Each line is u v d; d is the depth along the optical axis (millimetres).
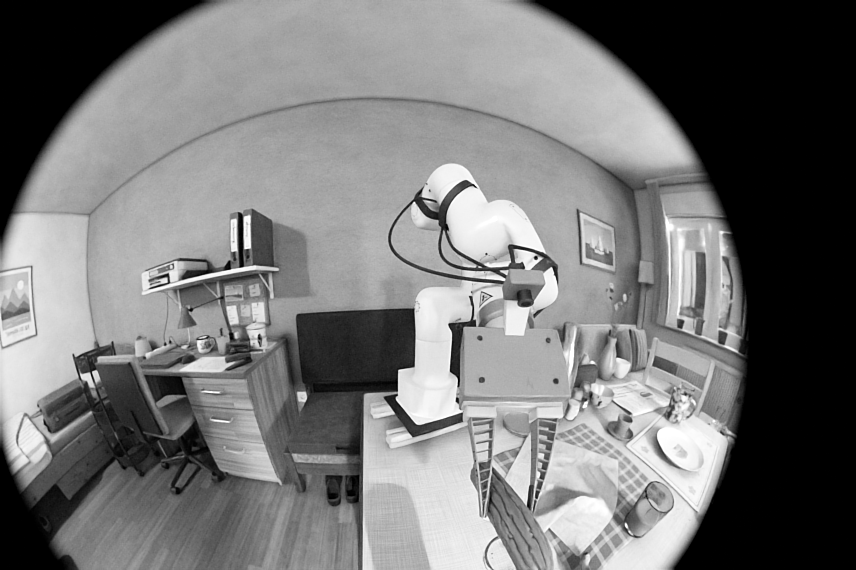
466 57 461
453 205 286
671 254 742
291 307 1376
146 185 1020
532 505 136
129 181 965
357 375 1350
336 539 765
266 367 1092
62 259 736
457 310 433
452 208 289
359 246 1280
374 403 564
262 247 1101
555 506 207
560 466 293
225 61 361
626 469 203
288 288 1342
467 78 641
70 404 590
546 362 186
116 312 1328
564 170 1046
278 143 1055
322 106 973
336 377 1353
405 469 375
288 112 974
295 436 931
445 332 439
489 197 1176
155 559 384
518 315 202
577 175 1042
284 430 1250
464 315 446
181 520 674
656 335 1109
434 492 315
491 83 624
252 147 1048
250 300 1349
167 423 845
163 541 504
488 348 215
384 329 1292
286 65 546
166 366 886
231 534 699
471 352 219
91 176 526
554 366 180
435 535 235
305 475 1168
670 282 837
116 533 369
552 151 1003
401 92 881
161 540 503
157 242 1192
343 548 718
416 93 879
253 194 1158
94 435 727
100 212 992
